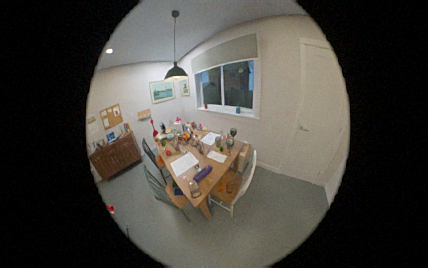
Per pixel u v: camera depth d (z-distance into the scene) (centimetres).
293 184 93.3
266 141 128.7
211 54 135.5
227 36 108.3
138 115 164.2
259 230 55.0
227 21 83.7
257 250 34.5
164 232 50.4
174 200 64.1
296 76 69.9
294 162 100.1
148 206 74.4
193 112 245.0
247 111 150.8
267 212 72.4
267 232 49.5
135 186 95.9
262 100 114.3
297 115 82.8
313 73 51.6
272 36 68.7
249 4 46.2
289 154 104.2
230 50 111.1
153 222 56.5
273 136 118.0
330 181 43.5
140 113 168.5
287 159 108.2
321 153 62.6
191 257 31.8
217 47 122.4
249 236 51.8
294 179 100.4
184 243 45.2
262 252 30.6
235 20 80.2
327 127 51.8
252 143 148.8
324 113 53.1
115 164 90.8
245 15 66.7
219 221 74.0
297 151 93.9
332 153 45.9
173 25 73.6
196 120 247.2
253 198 96.7
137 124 165.3
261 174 132.8
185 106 267.3
